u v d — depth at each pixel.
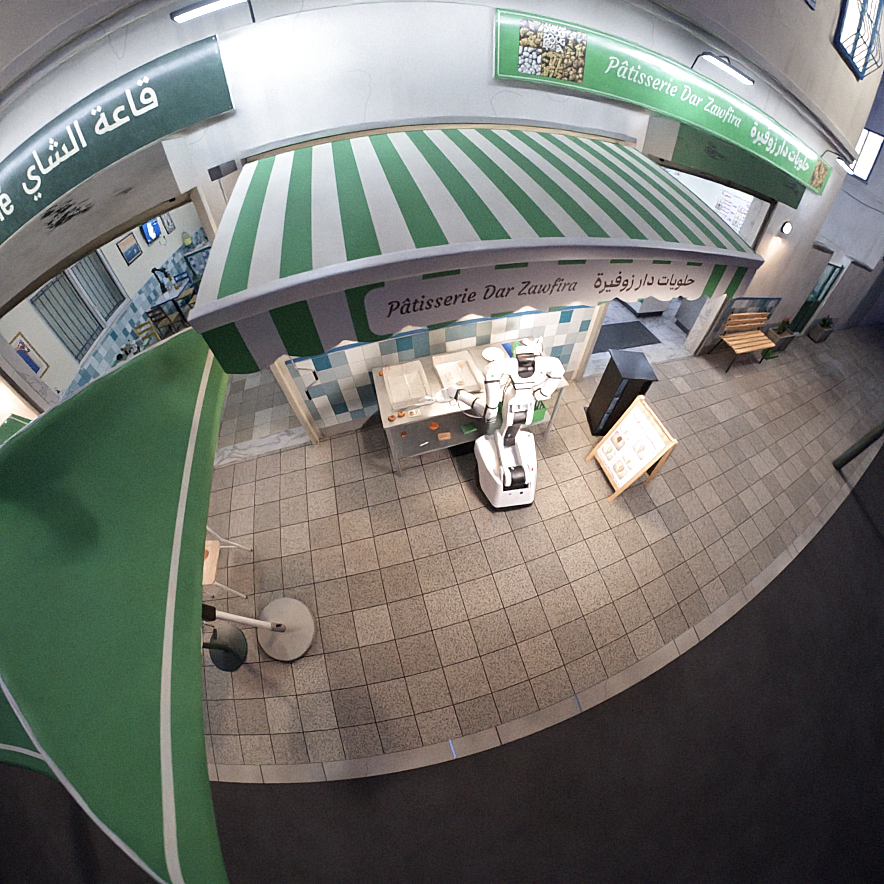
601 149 1.356
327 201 0.933
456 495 2.919
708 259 0.992
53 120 0.499
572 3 0.814
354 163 1.078
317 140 1.252
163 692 0.409
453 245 0.812
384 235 0.841
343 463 3.161
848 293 3.955
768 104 1.168
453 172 1.042
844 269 3.252
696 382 3.744
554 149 1.255
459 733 1.757
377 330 0.952
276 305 0.777
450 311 0.976
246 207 0.944
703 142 1.357
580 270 0.954
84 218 0.876
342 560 2.576
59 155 0.658
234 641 2.093
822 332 4.409
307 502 2.908
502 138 1.270
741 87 1.108
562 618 2.225
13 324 1.686
